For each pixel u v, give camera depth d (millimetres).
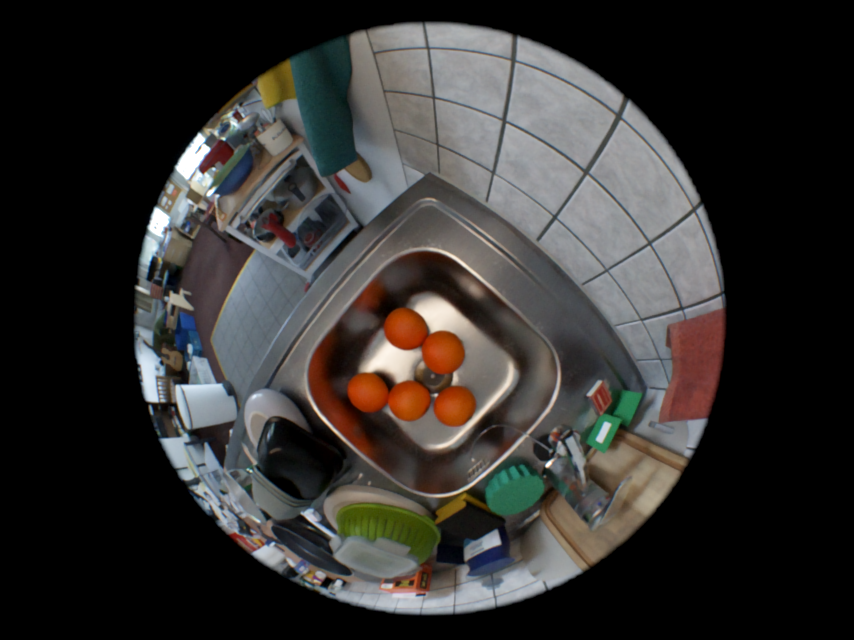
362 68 122
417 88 155
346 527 199
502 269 320
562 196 196
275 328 1281
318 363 347
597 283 259
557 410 285
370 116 262
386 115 244
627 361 275
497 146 199
